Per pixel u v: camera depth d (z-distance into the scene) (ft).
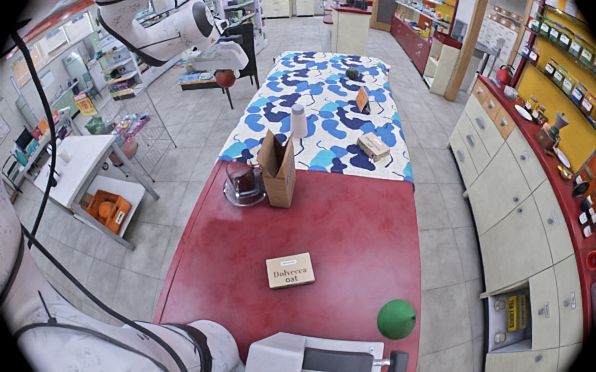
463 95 8.914
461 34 6.636
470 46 5.933
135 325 0.416
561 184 1.767
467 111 4.906
